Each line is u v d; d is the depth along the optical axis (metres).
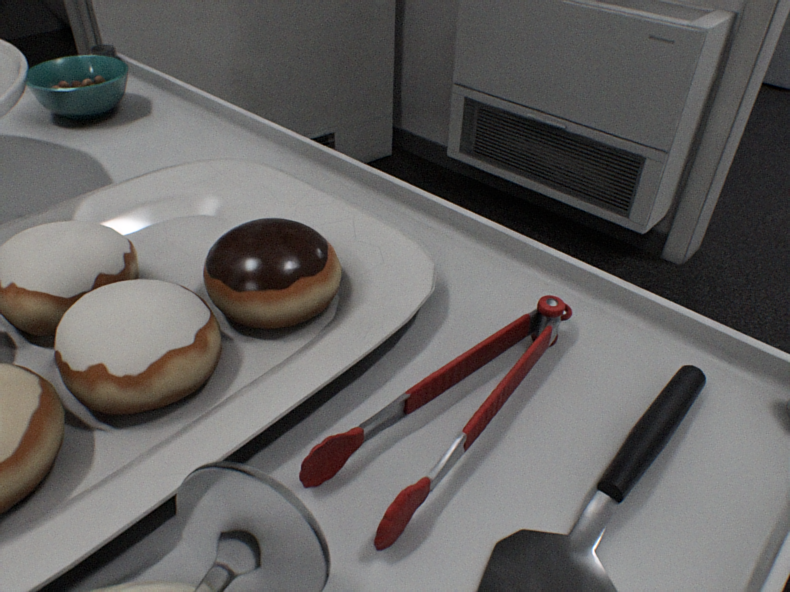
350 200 0.537
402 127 2.492
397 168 2.409
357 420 0.352
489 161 2.029
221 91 1.923
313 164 0.582
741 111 1.683
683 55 1.507
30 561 0.263
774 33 1.592
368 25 2.123
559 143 1.883
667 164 1.670
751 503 0.317
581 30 1.643
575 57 1.686
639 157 1.696
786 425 0.356
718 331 0.389
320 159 0.575
